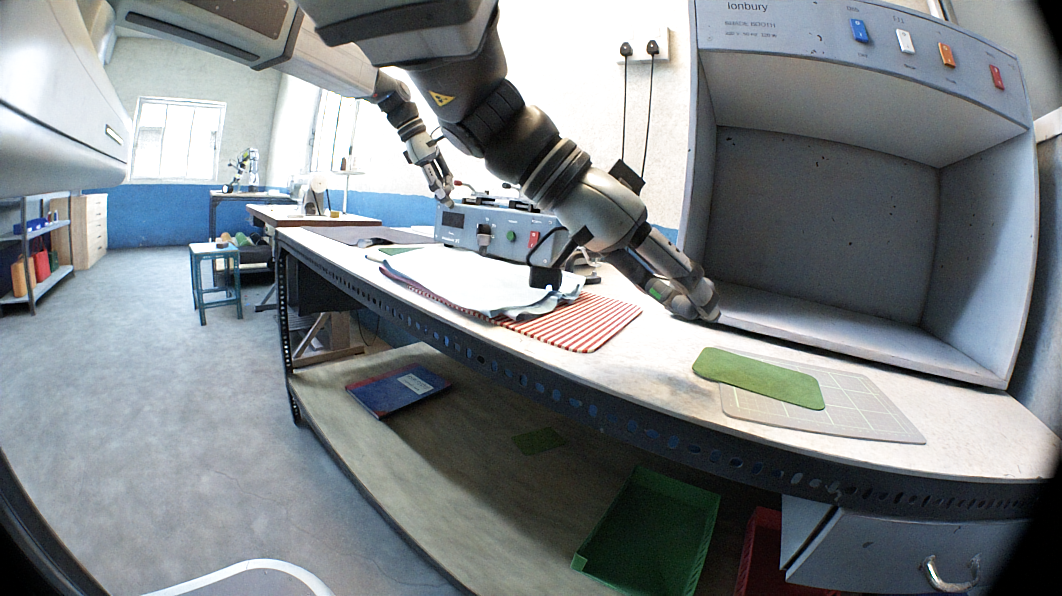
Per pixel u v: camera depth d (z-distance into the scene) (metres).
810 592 0.243
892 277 0.436
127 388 0.724
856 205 0.499
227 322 1.652
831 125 0.456
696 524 0.551
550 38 1.103
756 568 0.372
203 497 0.524
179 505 0.445
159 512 0.377
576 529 0.578
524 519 0.605
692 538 0.510
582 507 0.647
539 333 0.353
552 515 0.621
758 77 0.416
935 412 0.122
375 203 1.904
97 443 0.397
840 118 0.409
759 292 0.634
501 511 0.624
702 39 0.393
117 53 1.700
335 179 2.310
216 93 3.254
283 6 0.268
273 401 1.104
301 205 1.504
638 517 0.601
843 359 0.301
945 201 0.294
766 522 0.484
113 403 0.601
